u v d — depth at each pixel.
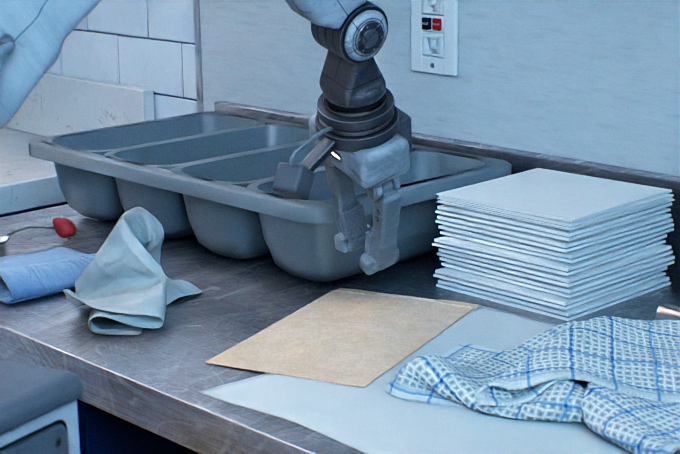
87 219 1.761
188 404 1.157
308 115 1.862
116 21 2.150
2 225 1.739
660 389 1.120
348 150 1.192
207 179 1.519
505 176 1.511
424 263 1.545
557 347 1.154
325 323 1.327
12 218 1.773
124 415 1.229
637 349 1.171
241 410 1.138
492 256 1.394
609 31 1.511
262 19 1.909
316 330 1.310
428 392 1.152
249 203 1.449
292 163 1.165
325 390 1.176
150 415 1.199
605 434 1.050
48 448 0.792
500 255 1.386
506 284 1.395
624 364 1.146
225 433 1.127
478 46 1.645
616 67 1.513
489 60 1.637
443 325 1.329
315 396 1.163
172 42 2.061
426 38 1.692
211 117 1.912
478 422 1.105
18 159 2.130
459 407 1.136
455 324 1.337
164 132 1.872
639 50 1.488
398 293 1.439
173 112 2.087
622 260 1.394
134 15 2.115
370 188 1.201
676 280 1.467
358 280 1.486
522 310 1.378
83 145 1.791
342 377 1.200
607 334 1.183
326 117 1.188
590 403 1.074
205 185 1.498
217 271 1.528
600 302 1.376
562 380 1.113
